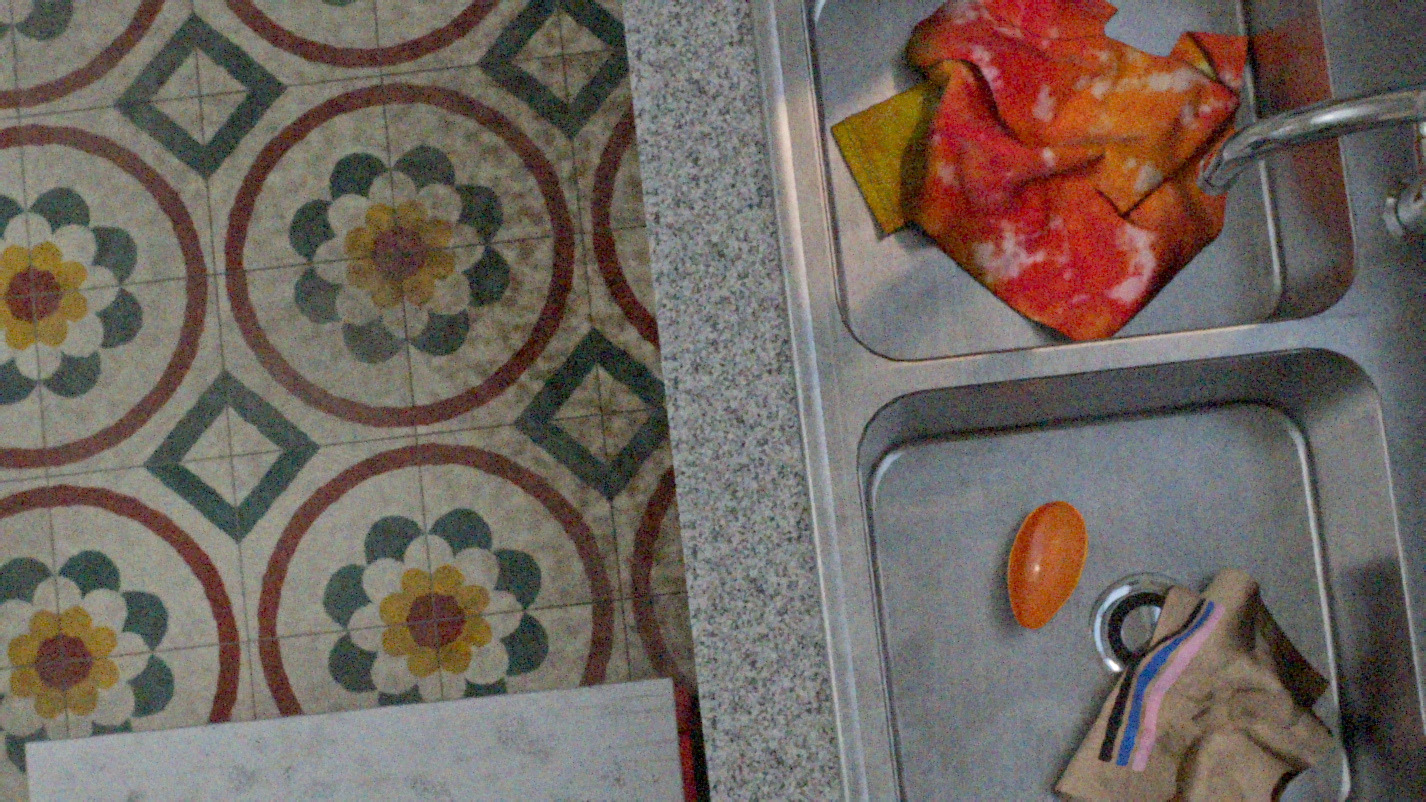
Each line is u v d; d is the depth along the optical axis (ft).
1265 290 6.272
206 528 8.592
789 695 5.591
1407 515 5.636
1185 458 6.219
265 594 8.565
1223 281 6.274
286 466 8.619
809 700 5.590
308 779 5.865
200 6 8.817
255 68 8.790
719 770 5.571
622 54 8.799
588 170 8.748
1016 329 6.258
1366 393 5.725
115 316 8.681
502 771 5.868
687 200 5.727
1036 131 6.284
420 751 5.873
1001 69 6.175
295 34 8.805
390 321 8.681
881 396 5.666
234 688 8.526
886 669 6.140
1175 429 6.228
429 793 5.862
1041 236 6.260
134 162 8.748
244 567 8.576
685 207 5.725
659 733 5.880
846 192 6.299
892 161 6.294
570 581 8.573
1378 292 5.698
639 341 8.675
